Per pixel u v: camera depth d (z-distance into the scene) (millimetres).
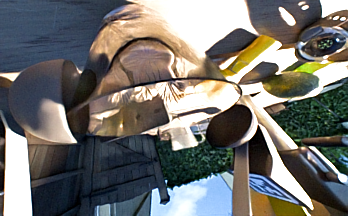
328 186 216
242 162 52
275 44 113
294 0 96
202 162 1488
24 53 86
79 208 1374
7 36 74
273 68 211
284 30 126
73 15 71
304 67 223
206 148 1573
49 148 1309
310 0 99
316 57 141
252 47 123
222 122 85
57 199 1221
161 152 1517
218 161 1478
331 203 213
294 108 2032
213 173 1426
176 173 1397
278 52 165
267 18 106
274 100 553
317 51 139
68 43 86
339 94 2186
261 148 56
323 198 223
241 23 105
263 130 63
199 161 1485
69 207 1308
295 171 262
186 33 101
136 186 1441
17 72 99
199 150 1560
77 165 1580
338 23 101
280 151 289
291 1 96
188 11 85
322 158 226
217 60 150
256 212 331
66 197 1308
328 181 220
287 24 119
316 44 137
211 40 115
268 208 357
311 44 140
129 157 1652
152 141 1762
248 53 126
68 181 1389
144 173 1541
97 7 70
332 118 1887
